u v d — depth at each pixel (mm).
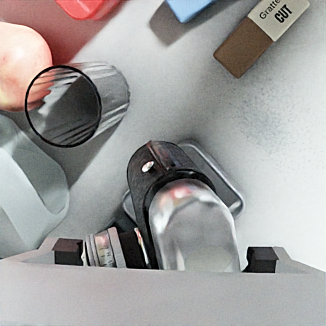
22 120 494
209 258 169
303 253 471
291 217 464
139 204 193
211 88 449
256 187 464
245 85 442
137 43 452
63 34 463
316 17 415
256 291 131
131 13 446
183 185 175
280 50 428
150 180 188
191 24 438
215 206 164
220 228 167
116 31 453
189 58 446
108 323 112
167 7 438
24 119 493
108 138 480
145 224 189
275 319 116
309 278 140
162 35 446
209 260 169
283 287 134
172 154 205
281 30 399
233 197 466
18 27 420
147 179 191
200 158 463
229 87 446
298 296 129
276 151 452
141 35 449
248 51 409
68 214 510
